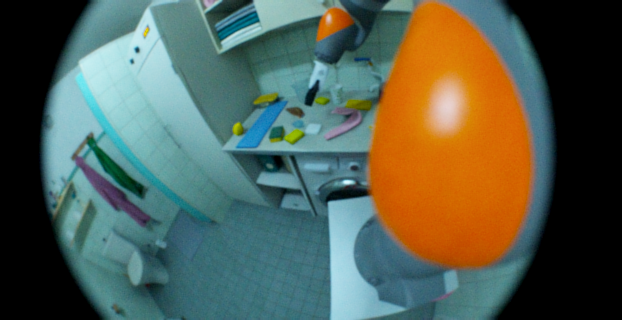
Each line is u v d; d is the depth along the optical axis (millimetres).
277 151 675
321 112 816
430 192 51
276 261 1050
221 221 1439
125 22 429
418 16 54
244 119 1008
